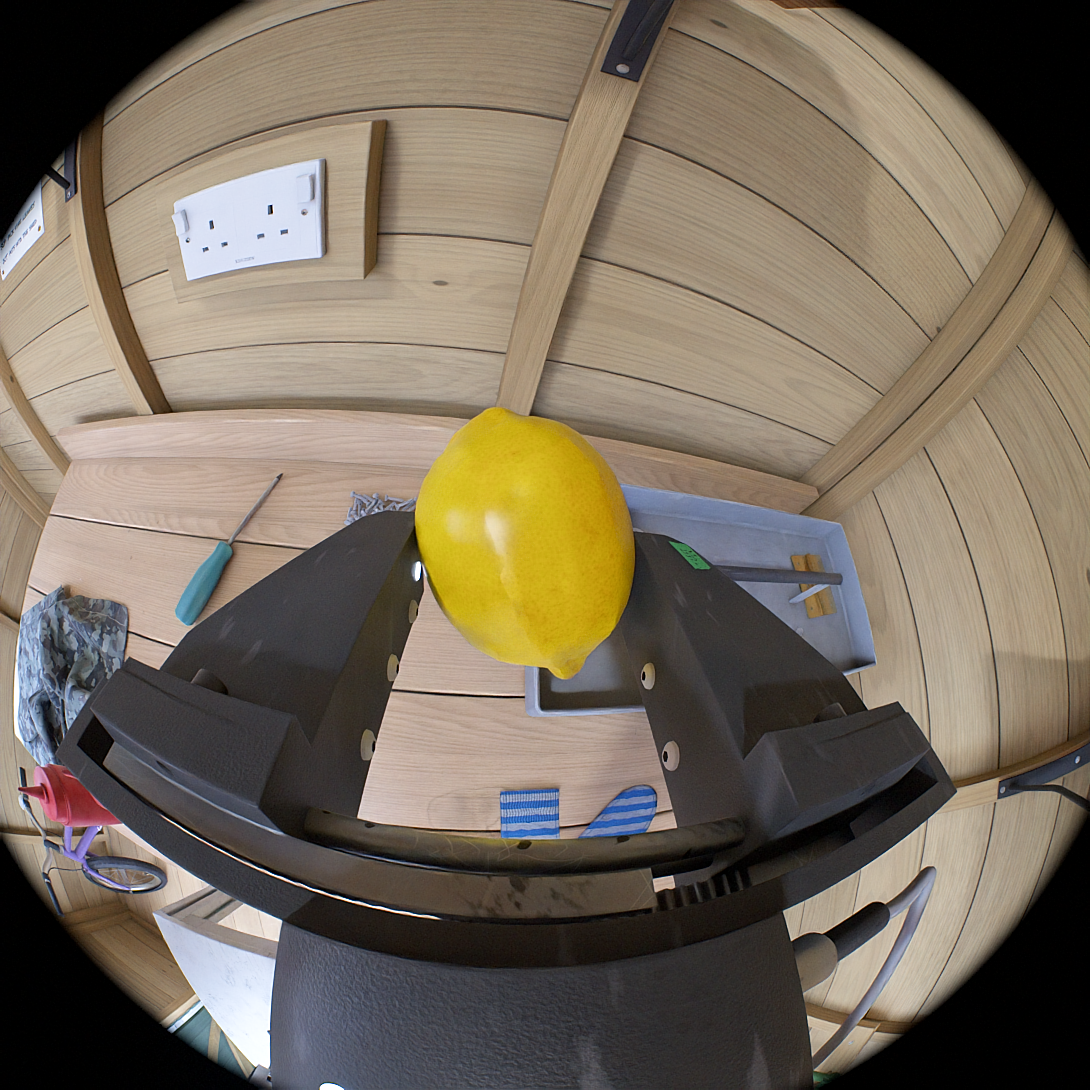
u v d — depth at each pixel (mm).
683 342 341
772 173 164
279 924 558
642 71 94
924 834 199
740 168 169
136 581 277
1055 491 114
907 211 130
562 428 89
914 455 357
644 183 199
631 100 118
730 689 56
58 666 158
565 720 342
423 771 292
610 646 296
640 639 91
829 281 243
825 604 361
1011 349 142
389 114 133
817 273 239
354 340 326
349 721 52
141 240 130
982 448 234
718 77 94
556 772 317
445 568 83
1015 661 161
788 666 61
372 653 65
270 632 54
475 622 84
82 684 178
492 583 78
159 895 370
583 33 77
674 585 83
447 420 382
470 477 79
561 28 73
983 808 124
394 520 95
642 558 96
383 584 71
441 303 303
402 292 287
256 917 538
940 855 150
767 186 177
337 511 385
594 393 409
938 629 301
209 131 75
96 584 249
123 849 392
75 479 280
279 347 314
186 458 361
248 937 162
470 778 299
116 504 300
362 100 114
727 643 66
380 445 391
